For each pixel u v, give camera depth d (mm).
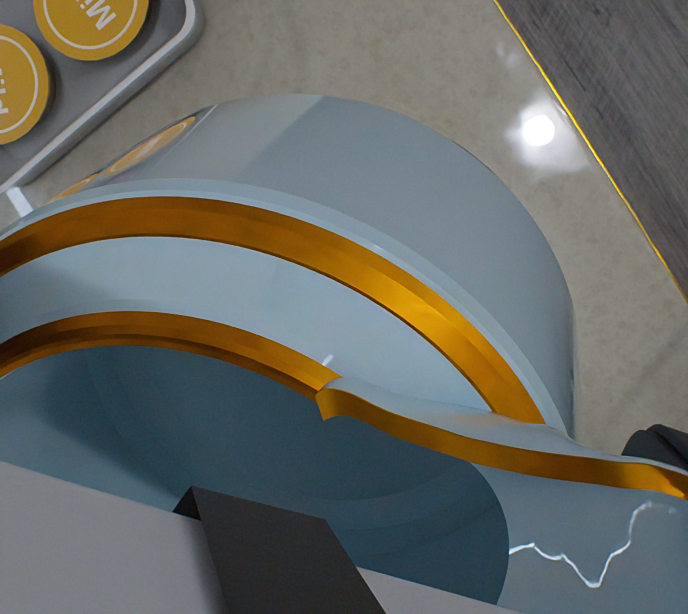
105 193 93
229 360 84
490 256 104
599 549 88
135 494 158
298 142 106
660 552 84
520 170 370
